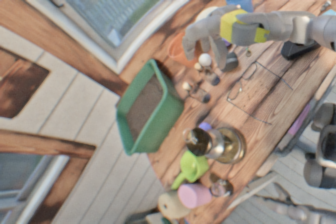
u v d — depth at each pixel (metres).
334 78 0.482
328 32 0.241
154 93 0.287
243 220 0.569
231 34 0.235
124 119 0.198
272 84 0.410
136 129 0.203
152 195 0.291
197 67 0.321
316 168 0.400
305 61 0.457
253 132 0.327
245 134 0.322
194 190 0.171
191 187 0.174
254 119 0.348
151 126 0.213
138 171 0.254
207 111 0.346
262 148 0.305
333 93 1.257
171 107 0.279
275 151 0.341
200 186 0.201
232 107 0.362
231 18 0.231
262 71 0.433
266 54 0.470
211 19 0.238
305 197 0.753
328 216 0.206
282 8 0.604
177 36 0.394
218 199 0.204
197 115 0.334
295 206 0.273
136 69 0.289
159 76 0.283
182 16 0.418
